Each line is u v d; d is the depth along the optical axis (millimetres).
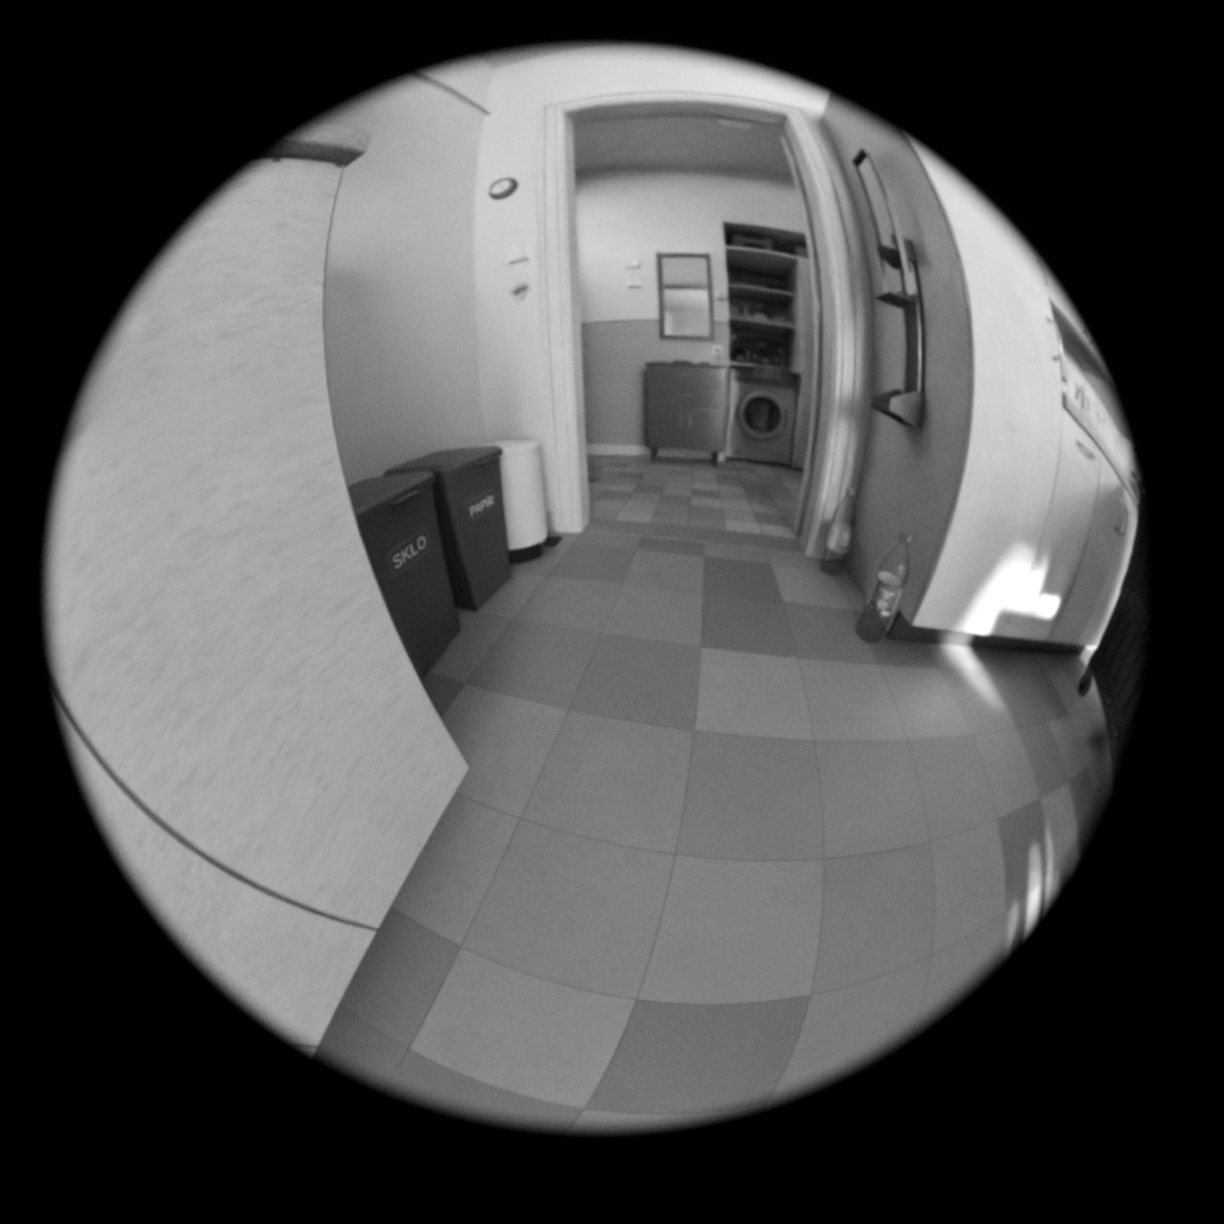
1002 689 488
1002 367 240
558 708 674
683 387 2265
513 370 1134
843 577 1063
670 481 2121
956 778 364
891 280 453
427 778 353
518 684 732
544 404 1186
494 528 974
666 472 2339
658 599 995
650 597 1006
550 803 495
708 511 1629
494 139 444
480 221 763
